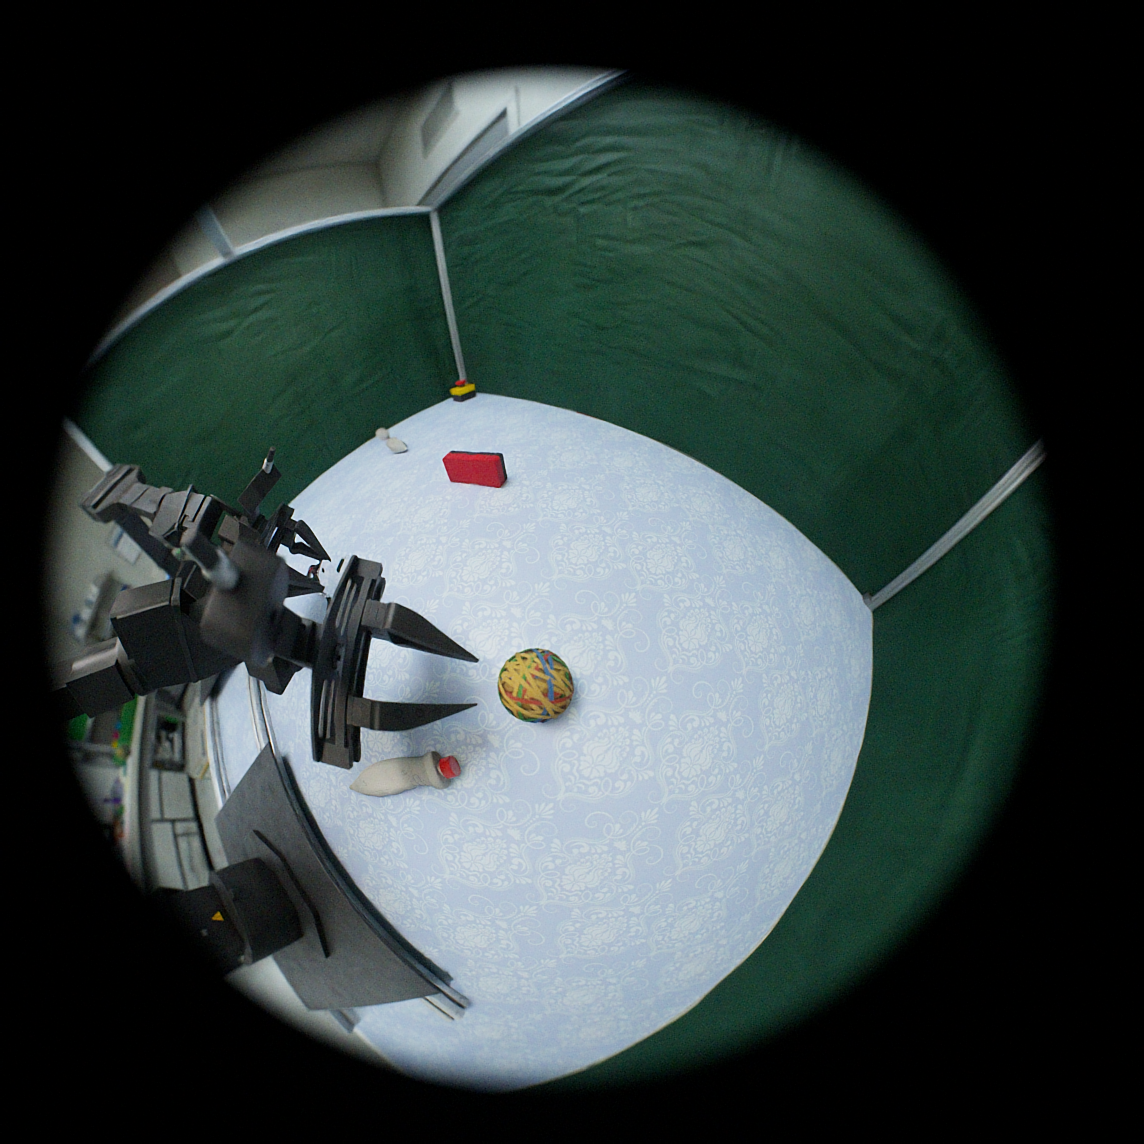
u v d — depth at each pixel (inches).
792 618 9.30
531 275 11.06
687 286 6.45
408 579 11.83
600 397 19.19
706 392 12.38
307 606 11.20
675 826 5.36
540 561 11.97
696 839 4.80
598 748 7.52
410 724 4.79
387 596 11.33
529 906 3.66
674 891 3.43
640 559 11.78
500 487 15.35
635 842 5.24
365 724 4.22
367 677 9.01
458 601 11.00
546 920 3.17
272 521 6.92
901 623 4.49
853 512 7.79
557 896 3.98
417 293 13.84
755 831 4.17
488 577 11.63
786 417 8.78
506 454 17.74
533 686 6.54
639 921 2.71
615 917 3.05
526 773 7.12
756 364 7.89
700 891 3.09
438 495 15.48
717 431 13.96
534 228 6.00
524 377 23.08
